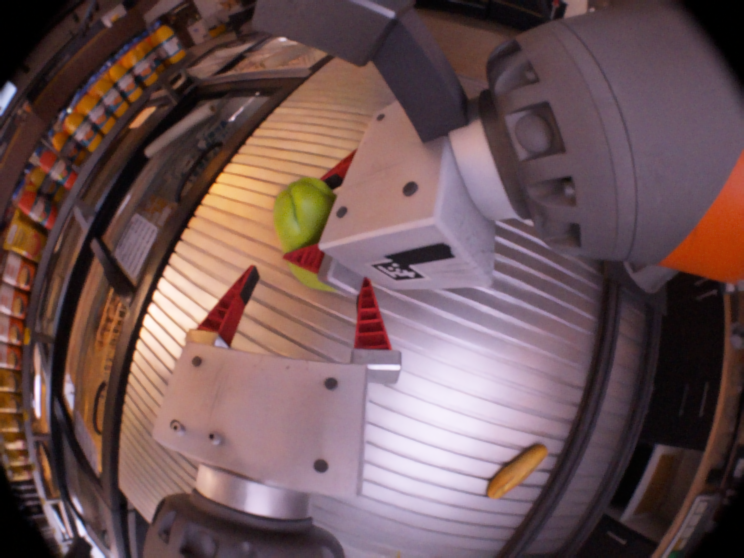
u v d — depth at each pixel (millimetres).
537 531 267
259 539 53
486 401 407
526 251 483
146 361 479
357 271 135
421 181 86
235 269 533
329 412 102
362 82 695
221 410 96
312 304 496
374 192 104
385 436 405
